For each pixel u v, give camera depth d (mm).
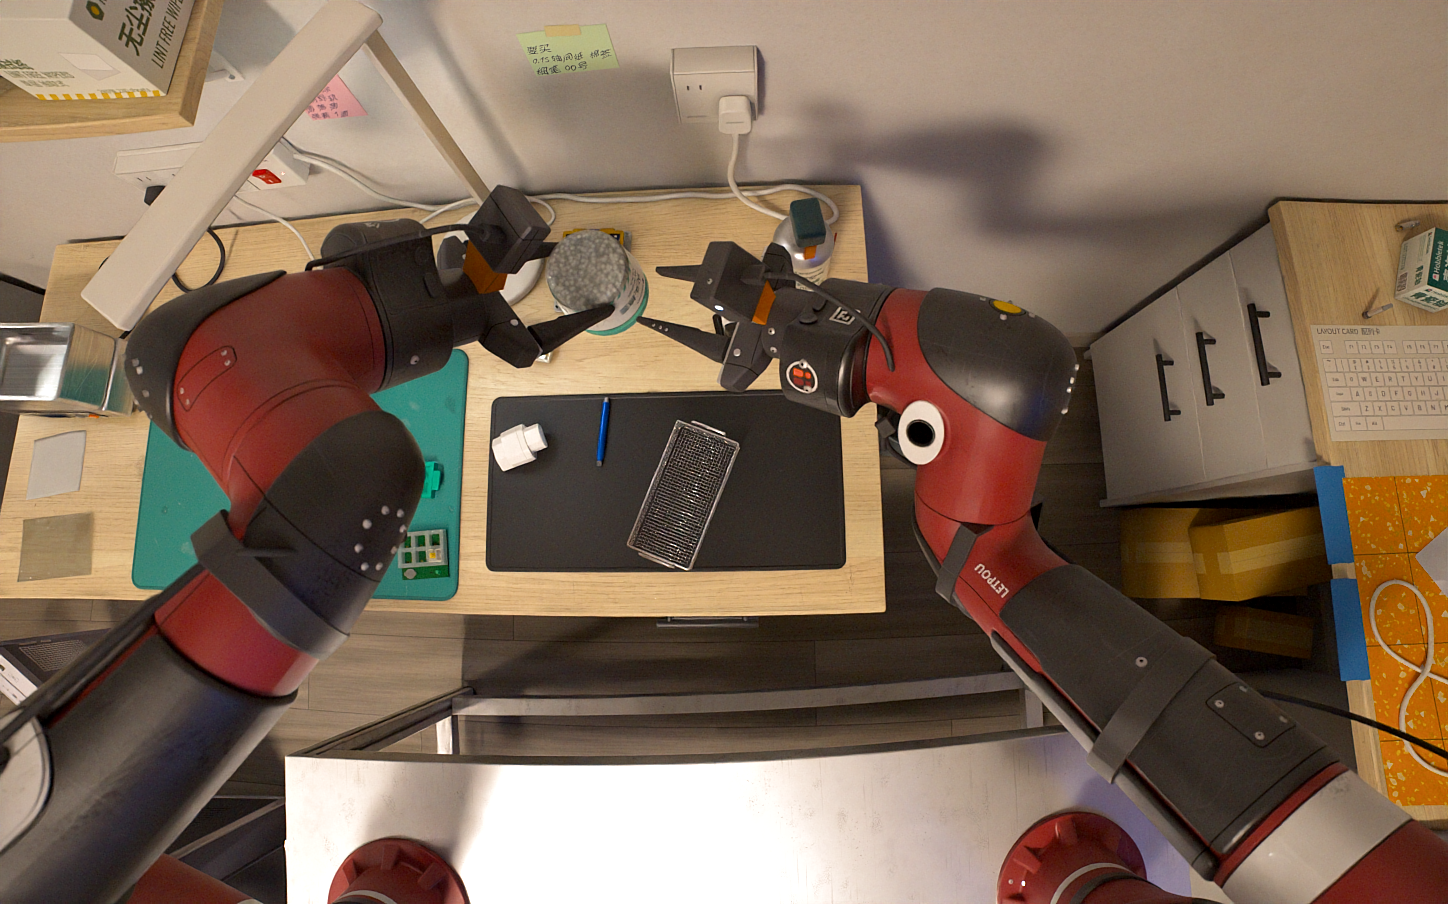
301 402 286
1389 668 746
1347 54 608
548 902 827
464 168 707
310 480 267
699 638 1499
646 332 853
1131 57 633
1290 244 855
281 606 255
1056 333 408
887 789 844
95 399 793
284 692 276
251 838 1294
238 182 458
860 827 836
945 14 593
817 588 791
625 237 875
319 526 267
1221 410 1046
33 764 215
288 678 273
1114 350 1406
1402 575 766
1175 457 1186
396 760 868
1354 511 783
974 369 403
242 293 326
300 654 273
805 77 691
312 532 264
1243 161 804
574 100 719
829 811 841
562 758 900
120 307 436
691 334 539
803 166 867
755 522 806
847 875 824
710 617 961
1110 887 681
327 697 1491
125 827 230
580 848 840
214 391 287
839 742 1448
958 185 907
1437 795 717
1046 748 846
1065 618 386
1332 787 267
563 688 1486
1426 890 232
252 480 265
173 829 251
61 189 799
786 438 823
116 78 442
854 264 862
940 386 420
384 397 846
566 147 809
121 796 227
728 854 834
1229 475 1028
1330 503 787
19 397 746
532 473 824
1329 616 1372
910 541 1524
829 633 1493
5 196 809
